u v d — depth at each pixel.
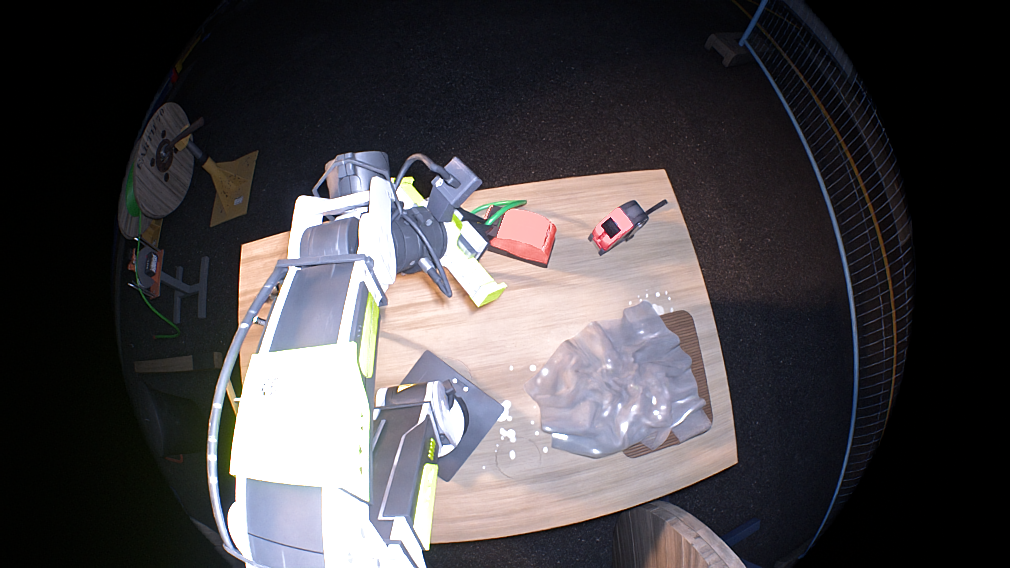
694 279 0.564
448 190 0.332
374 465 0.236
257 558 0.077
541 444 0.488
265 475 0.110
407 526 0.175
